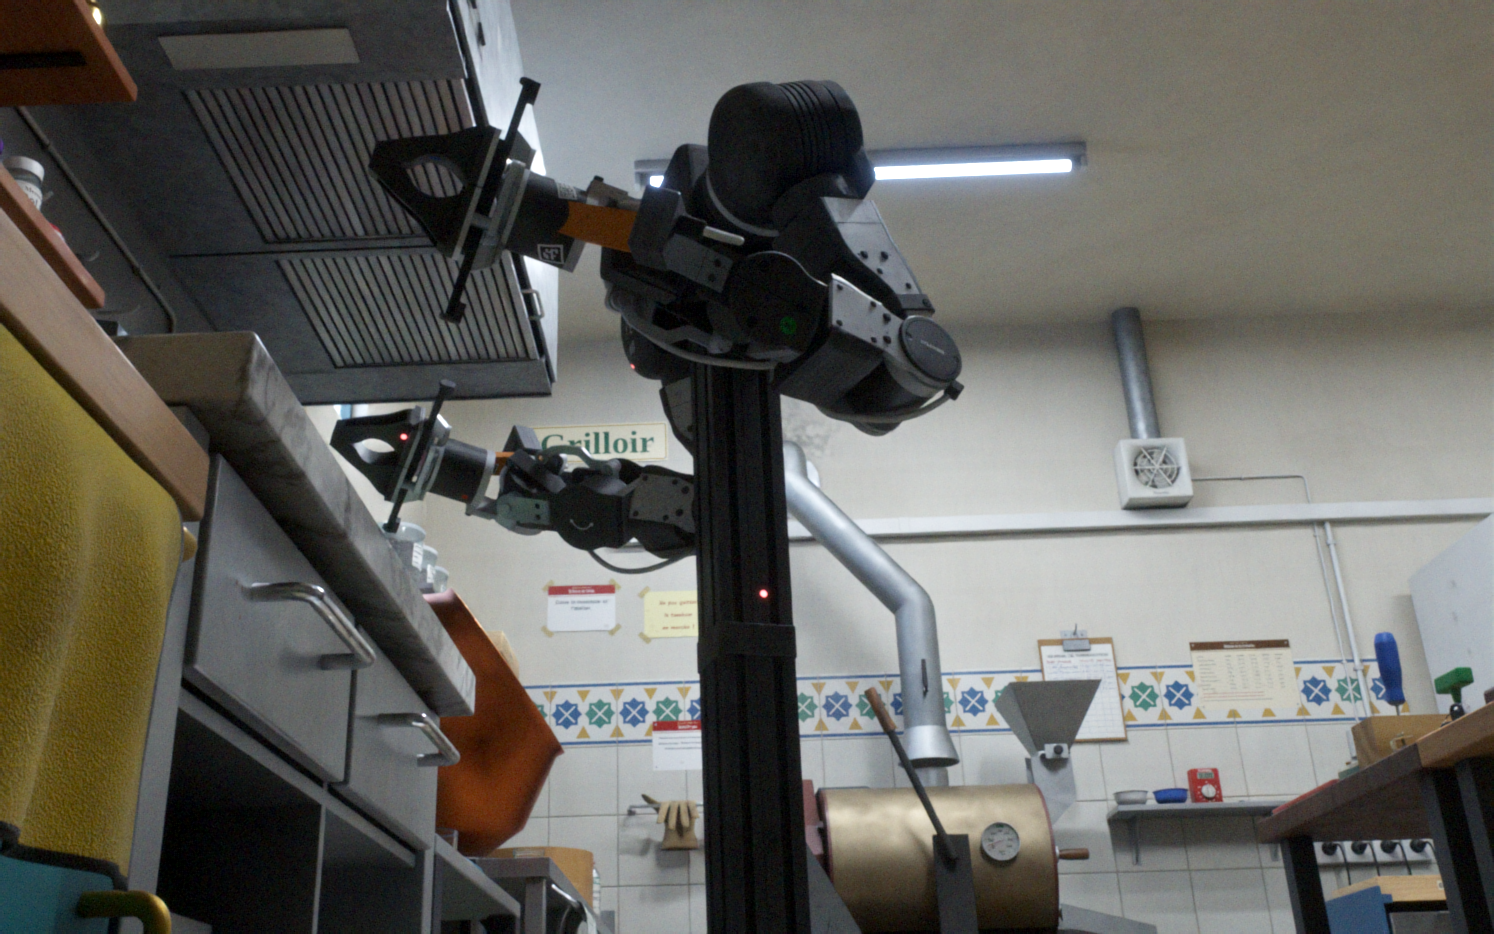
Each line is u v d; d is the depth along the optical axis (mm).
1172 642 4395
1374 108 3807
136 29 1953
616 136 3842
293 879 1065
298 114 2144
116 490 568
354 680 1139
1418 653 4353
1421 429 4647
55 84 1795
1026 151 3905
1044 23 3470
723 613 1121
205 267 2515
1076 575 4491
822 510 4229
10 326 574
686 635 4457
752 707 1096
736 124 1117
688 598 4505
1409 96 3763
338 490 993
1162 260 4492
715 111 1148
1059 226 4299
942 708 3962
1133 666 4364
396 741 1268
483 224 960
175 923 938
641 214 904
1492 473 4577
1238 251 4453
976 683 4360
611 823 4232
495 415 4788
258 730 932
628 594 4520
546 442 4735
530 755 2324
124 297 2303
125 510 574
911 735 3922
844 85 3668
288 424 882
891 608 4106
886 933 3736
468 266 973
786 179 1116
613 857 4193
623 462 1412
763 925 1033
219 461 843
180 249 2460
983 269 4516
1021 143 3913
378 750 1201
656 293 1003
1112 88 3705
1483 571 3953
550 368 2956
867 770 4267
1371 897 3599
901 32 3489
